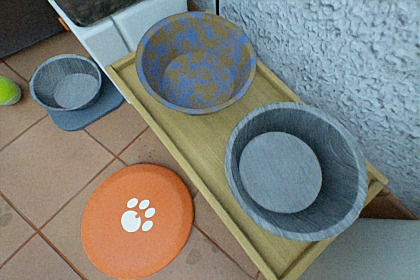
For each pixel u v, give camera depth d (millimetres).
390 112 280
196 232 417
